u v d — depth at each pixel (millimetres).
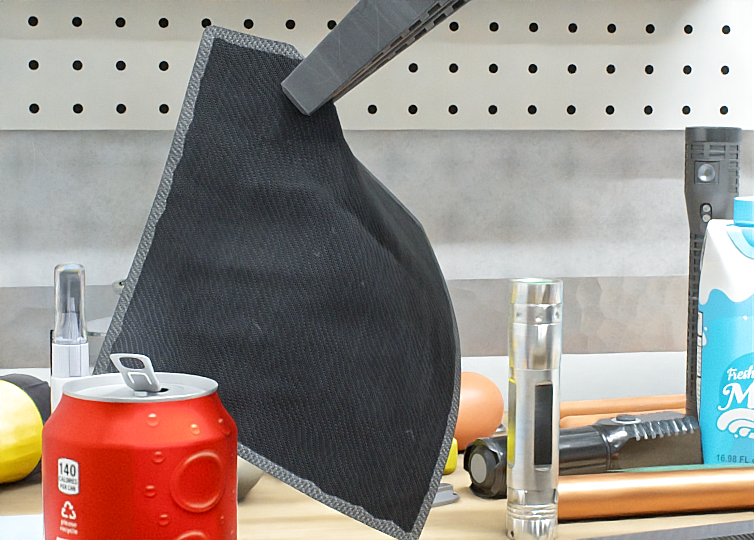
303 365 661
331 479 664
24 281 1144
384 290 671
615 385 1231
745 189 1236
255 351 664
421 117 1161
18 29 1104
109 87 1118
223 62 675
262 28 1134
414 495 679
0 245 1138
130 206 1152
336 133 666
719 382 1014
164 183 681
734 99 1202
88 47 1113
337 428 664
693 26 1191
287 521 913
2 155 1133
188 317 674
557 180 1208
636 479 921
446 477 1013
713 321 1015
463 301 1203
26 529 890
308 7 1138
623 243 1222
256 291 665
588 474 984
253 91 671
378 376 668
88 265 1151
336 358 663
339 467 665
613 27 1180
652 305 1230
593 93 1182
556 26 1172
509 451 882
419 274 693
